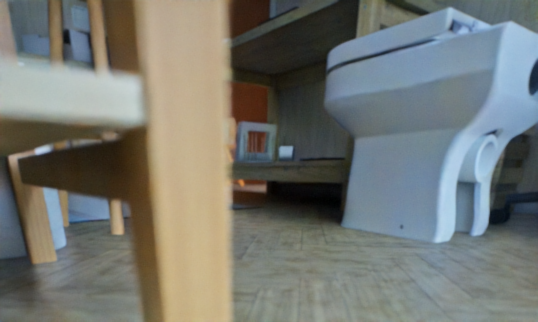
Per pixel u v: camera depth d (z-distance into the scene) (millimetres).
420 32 764
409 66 800
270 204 1880
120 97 163
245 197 2355
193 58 174
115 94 161
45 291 535
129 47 171
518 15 1408
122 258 734
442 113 801
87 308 469
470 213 1022
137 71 170
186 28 168
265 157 2337
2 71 137
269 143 2307
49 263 694
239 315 447
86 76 153
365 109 932
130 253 779
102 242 895
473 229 985
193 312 218
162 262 197
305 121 2340
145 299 230
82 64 2573
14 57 584
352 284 568
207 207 202
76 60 2545
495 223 1179
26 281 582
